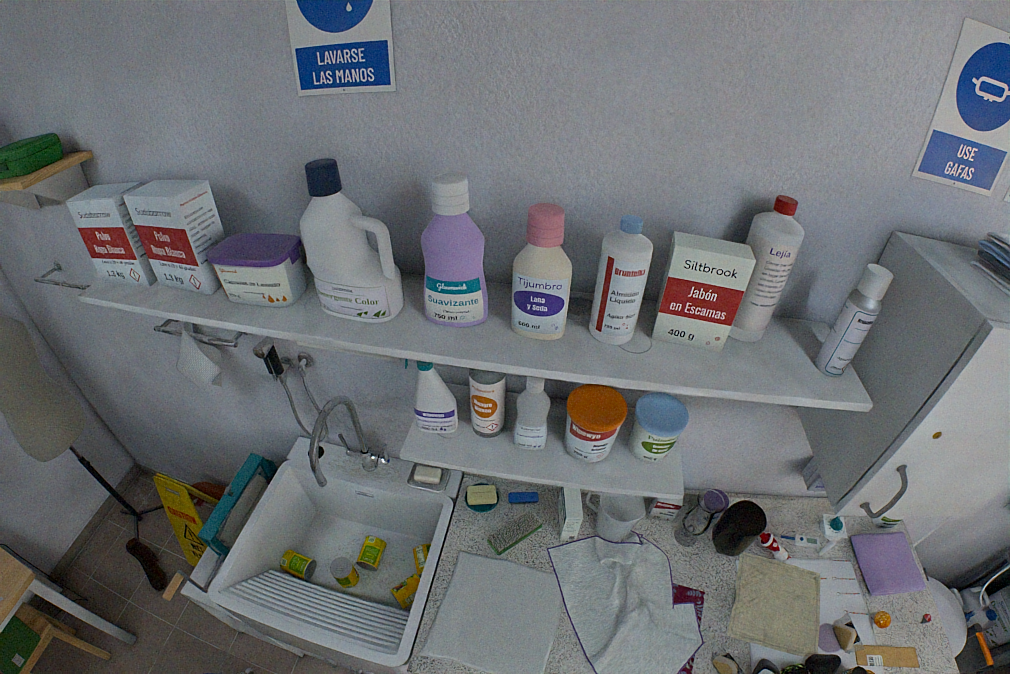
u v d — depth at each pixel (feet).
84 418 5.054
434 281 2.414
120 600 5.172
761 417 3.244
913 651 2.504
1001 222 1.883
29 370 4.132
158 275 2.914
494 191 2.586
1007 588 3.870
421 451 3.094
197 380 3.798
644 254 2.102
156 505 6.670
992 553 4.021
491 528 3.904
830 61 1.736
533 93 2.197
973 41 1.420
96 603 5.039
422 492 4.212
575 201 2.524
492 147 2.424
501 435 3.221
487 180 2.552
